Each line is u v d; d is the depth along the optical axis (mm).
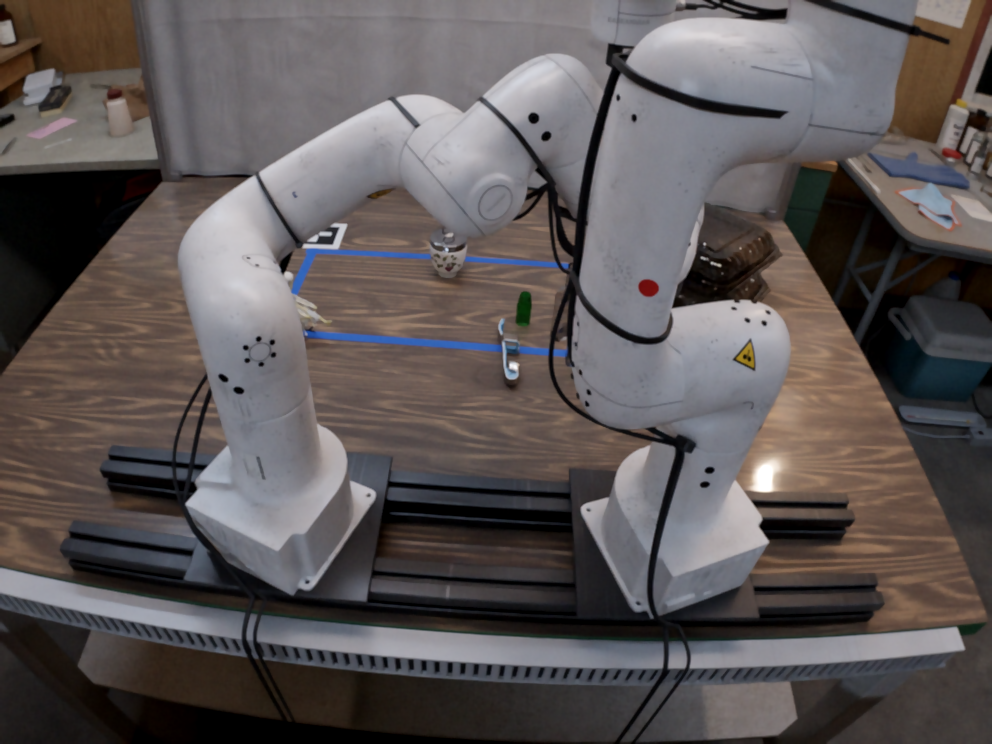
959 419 1961
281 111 1214
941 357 1899
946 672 1295
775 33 302
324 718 1002
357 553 620
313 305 905
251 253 486
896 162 1636
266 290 457
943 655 603
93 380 838
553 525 696
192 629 594
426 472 759
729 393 447
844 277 1932
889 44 294
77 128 1492
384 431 803
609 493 690
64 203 2023
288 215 545
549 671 604
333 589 589
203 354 468
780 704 1040
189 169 1311
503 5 1076
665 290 360
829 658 598
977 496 1710
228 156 1289
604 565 624
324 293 1010
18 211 1775
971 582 658
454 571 618
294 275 1043
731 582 592
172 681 1018
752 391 456
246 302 445
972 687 1260
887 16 283
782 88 297
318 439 576
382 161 540
